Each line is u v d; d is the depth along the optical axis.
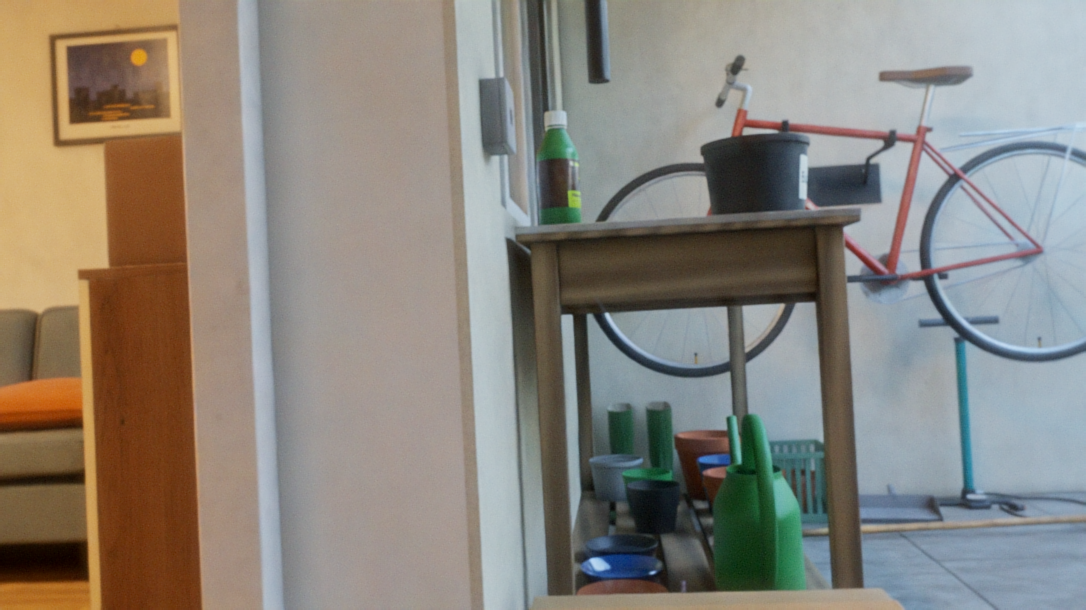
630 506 2.193
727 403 3.239
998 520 2.628
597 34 1.051
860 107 3.217
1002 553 2.444
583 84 3.304
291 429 1.038
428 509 1.023
